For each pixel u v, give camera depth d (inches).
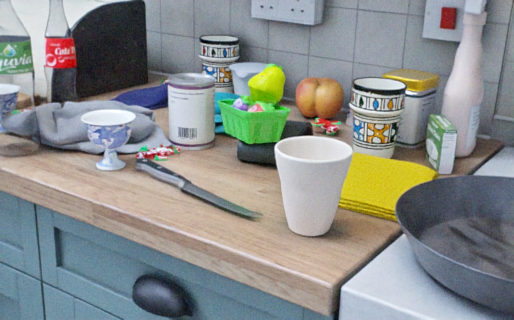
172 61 60.49
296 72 53.09
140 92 52.21
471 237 29.88
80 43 51.10
